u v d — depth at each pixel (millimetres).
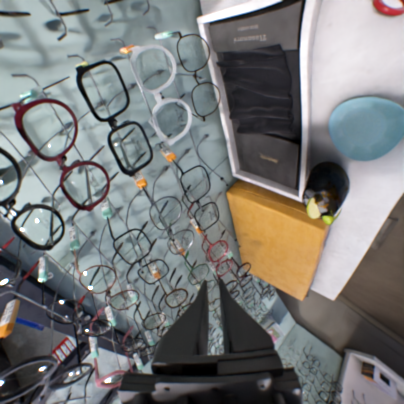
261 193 605
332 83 307
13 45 215
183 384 75
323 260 640
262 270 827
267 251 707
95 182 218
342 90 303
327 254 608
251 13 307
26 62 224
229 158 601
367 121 303
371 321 1786
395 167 320
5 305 275
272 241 647
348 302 1883
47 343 1661
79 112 294
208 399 76
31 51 224
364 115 301
